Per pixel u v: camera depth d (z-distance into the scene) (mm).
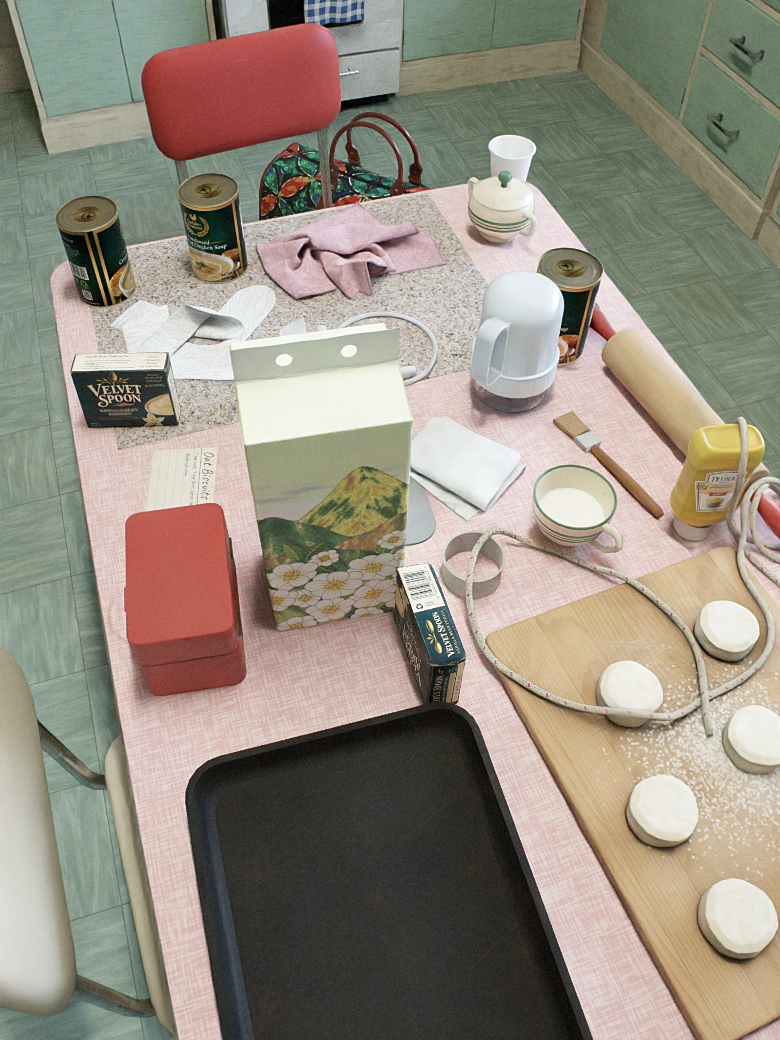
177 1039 674
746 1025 666
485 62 3097
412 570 842
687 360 2266
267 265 1250
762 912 695
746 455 857
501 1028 679
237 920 727
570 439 1067
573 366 1146
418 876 751
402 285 1242
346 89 2912
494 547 938
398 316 1193
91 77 2711
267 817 781
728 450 863
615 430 1077
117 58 2694
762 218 2540
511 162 1300
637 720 810
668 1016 686
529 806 792
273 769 807
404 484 739
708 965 693
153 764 811
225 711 845
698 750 806
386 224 1332
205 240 1183
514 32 3049
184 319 1171
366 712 846
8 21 2951
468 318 1200
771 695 841
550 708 831
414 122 2984
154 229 2589
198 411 1087
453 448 1025
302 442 670
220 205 1147
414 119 2997
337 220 1332
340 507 746
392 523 782
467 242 1308
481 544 915
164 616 792
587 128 2978
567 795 785
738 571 929
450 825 778
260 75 1545
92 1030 1323
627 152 2887
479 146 2893
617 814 769
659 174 2808
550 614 895
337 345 672
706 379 2223
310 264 1251
